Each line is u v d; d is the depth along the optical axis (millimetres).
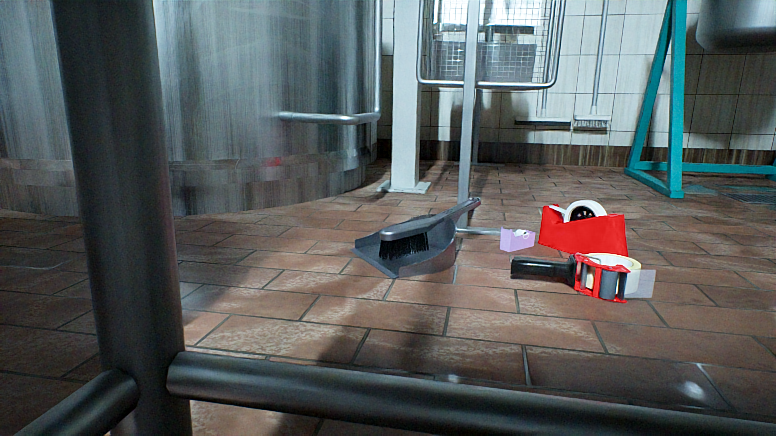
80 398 218
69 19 202
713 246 1279
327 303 889
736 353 736
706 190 2088
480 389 228
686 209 1714
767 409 604
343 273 1041
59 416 206
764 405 612
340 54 1690
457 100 2863
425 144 2959
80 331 772
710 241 1325
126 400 233
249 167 1518
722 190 2093
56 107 1358
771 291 981
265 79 1493
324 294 929
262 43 1465
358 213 1581
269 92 1508
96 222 223
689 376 672
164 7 1331
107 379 233
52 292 921
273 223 1441
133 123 218
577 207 1203
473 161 2764
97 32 204
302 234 1331
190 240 1260
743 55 2536
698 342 768
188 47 1373
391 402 227
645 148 2727
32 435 194
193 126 1424
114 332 236
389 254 1105
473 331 791
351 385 233
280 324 805
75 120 214
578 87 2721
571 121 2769
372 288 962
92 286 235
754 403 615
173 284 249
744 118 2601
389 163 2795
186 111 1408
